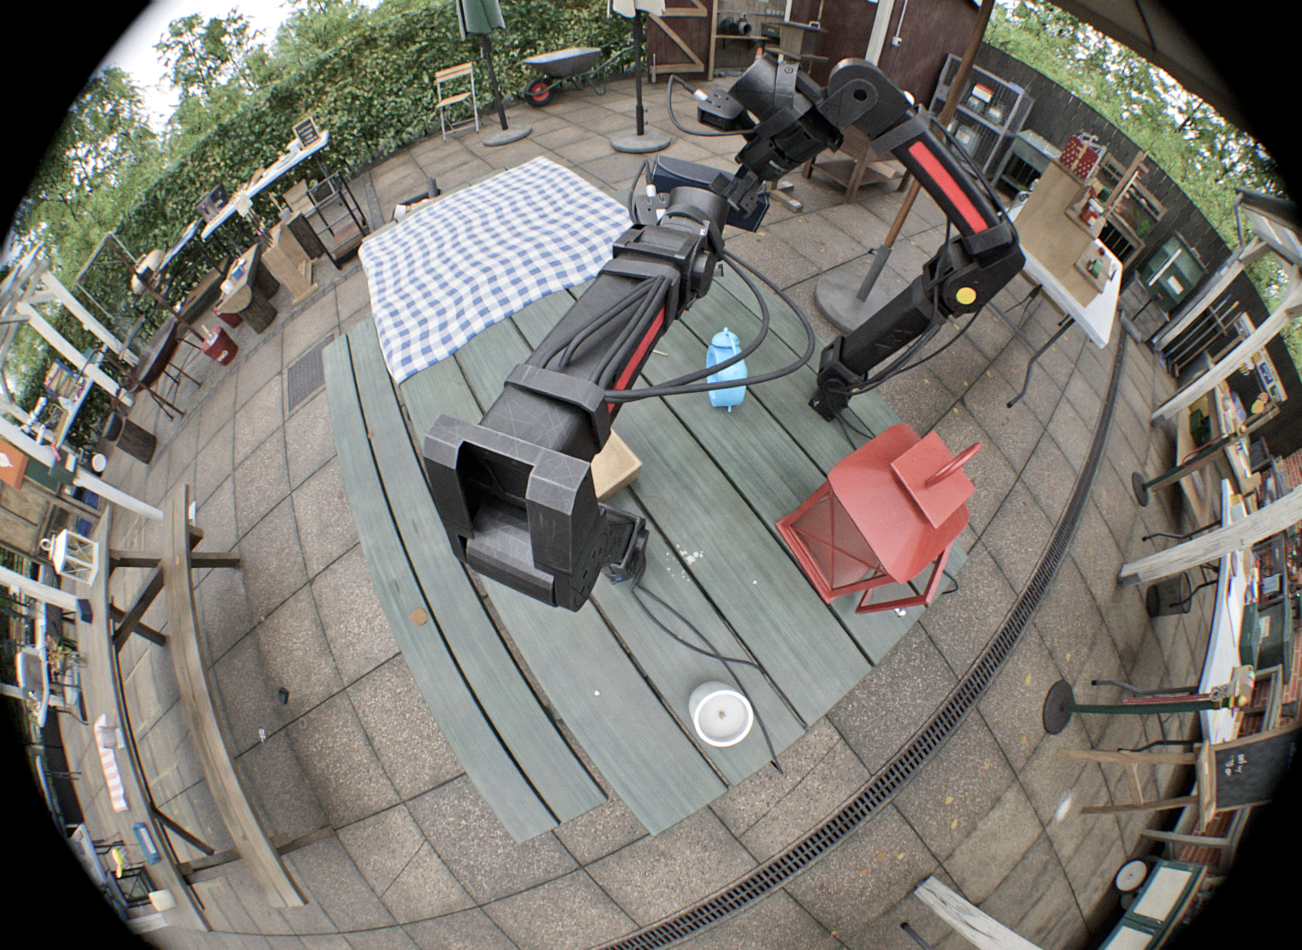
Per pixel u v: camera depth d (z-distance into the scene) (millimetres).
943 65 2125
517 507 220
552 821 655
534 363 202
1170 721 766
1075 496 1394
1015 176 2724
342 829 867
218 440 1551
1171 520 1297
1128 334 2029
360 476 967
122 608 1042
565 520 165
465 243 903
